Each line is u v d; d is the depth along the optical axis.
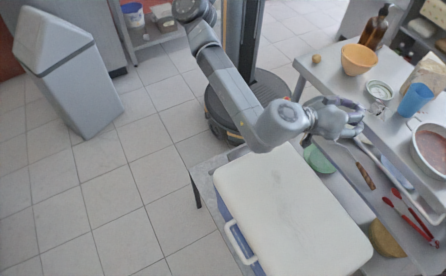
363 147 0.657
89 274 1.185
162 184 1.489
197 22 0.628
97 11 1.487
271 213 0.658
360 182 0.877
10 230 1.284
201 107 1.854
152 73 2.067
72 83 1.328
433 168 0.555
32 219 1.332
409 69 0.839
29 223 1.317
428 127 0.652
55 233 1.295
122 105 1.766
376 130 0.670
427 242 0.746
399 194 0.824
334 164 0.930
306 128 0.504
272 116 0.465
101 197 1.431
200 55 0.614
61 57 1.194
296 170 0.734
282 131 0.467
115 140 1.668
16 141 1.647
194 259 1.250
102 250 1.258
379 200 0.837
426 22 1.701
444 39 1.575
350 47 0.788
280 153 0.767
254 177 0.718
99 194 1.441
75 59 1.268
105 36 1.641
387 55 0.881
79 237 1.291
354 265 0.582
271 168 0.736
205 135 1.705
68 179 1.490
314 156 1.334
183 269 1.221
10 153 1.587
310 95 1.949
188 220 1.367
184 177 1.518
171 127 1.740
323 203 0.675
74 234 1.299
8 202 1.382
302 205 0.672
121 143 1.654
